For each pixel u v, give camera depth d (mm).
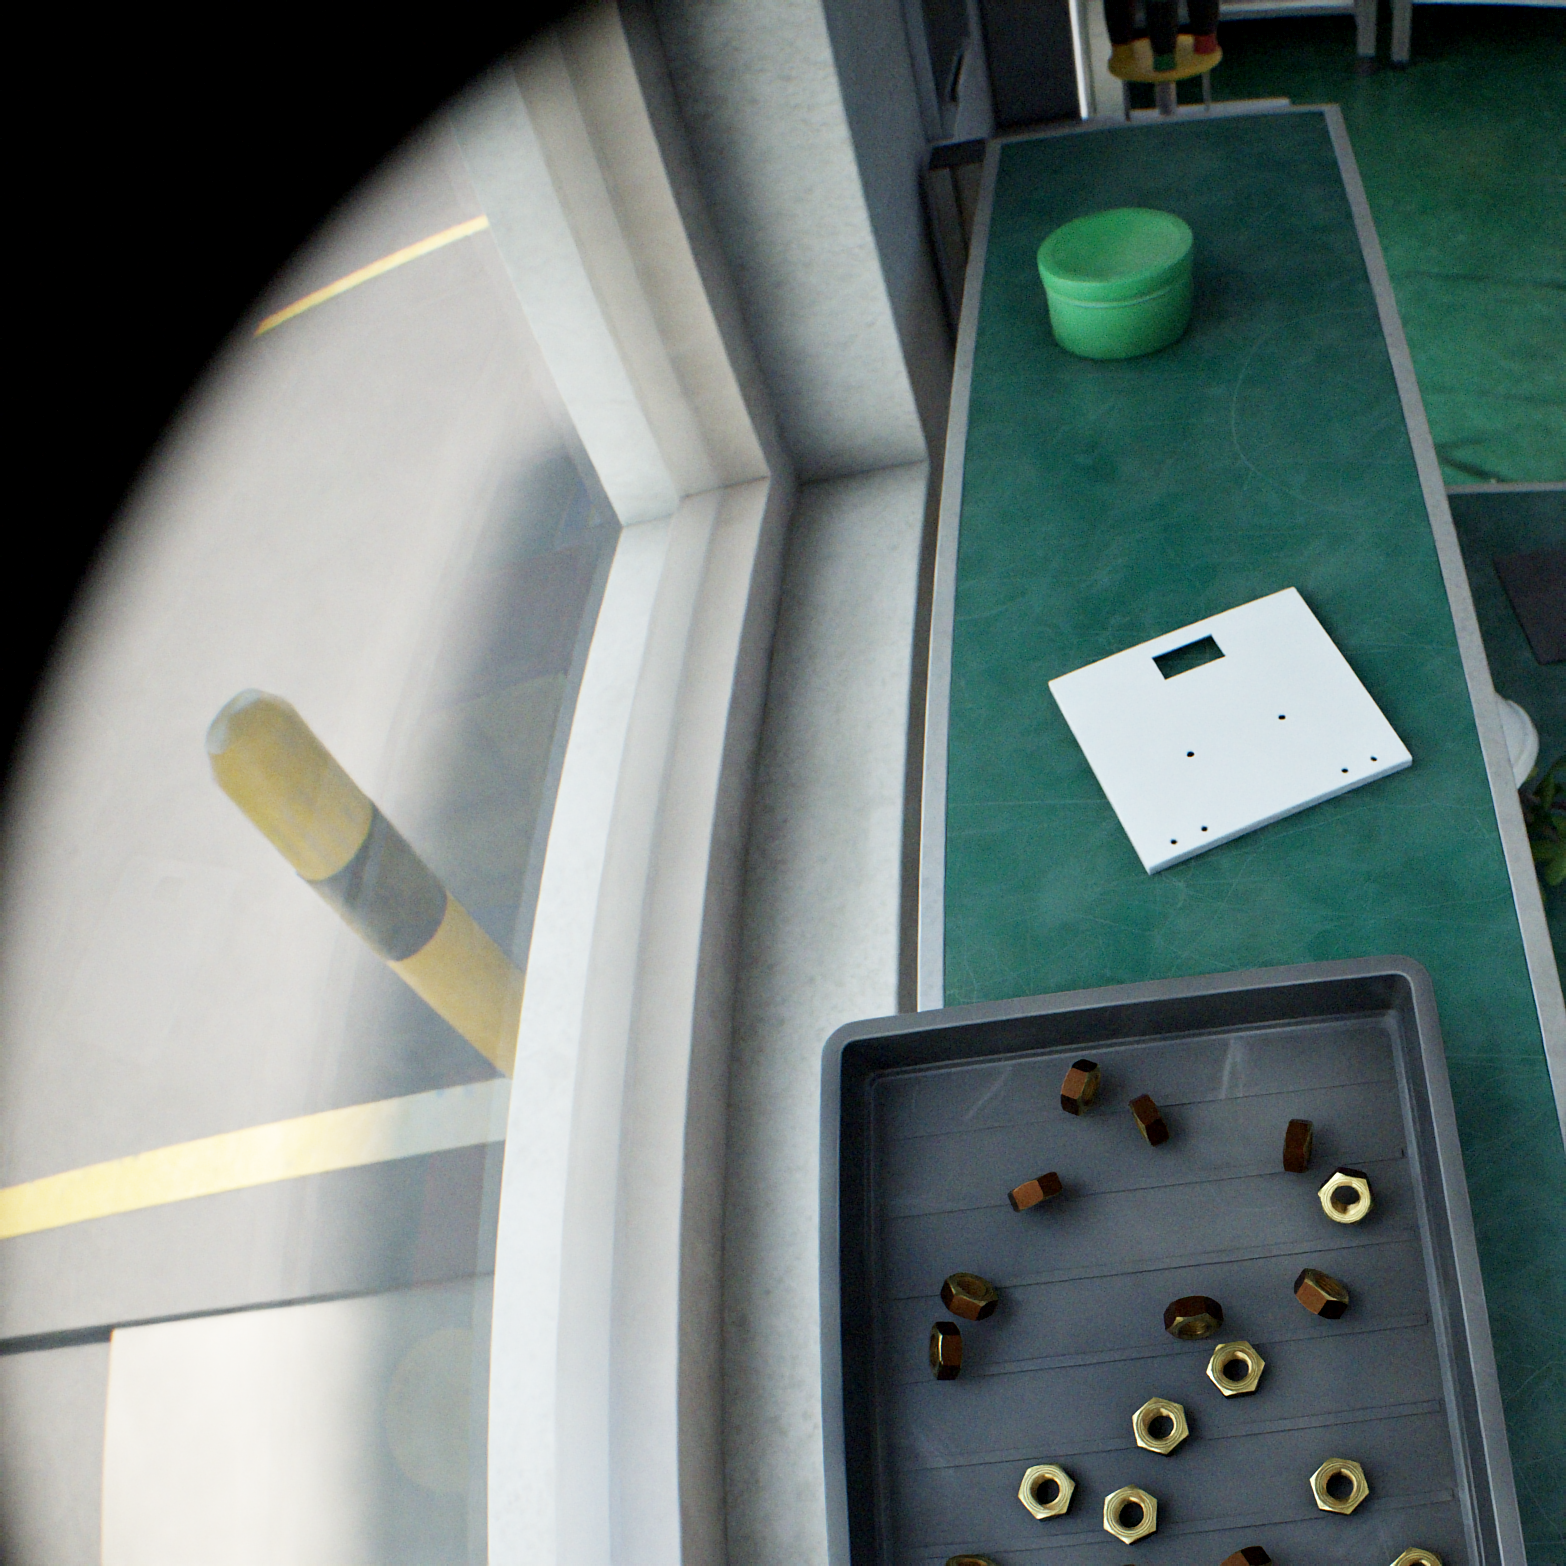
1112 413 682
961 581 636
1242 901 576
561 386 720
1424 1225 494
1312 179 777
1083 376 694
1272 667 611
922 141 807
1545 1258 527
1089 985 560
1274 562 643
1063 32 1071
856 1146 487
